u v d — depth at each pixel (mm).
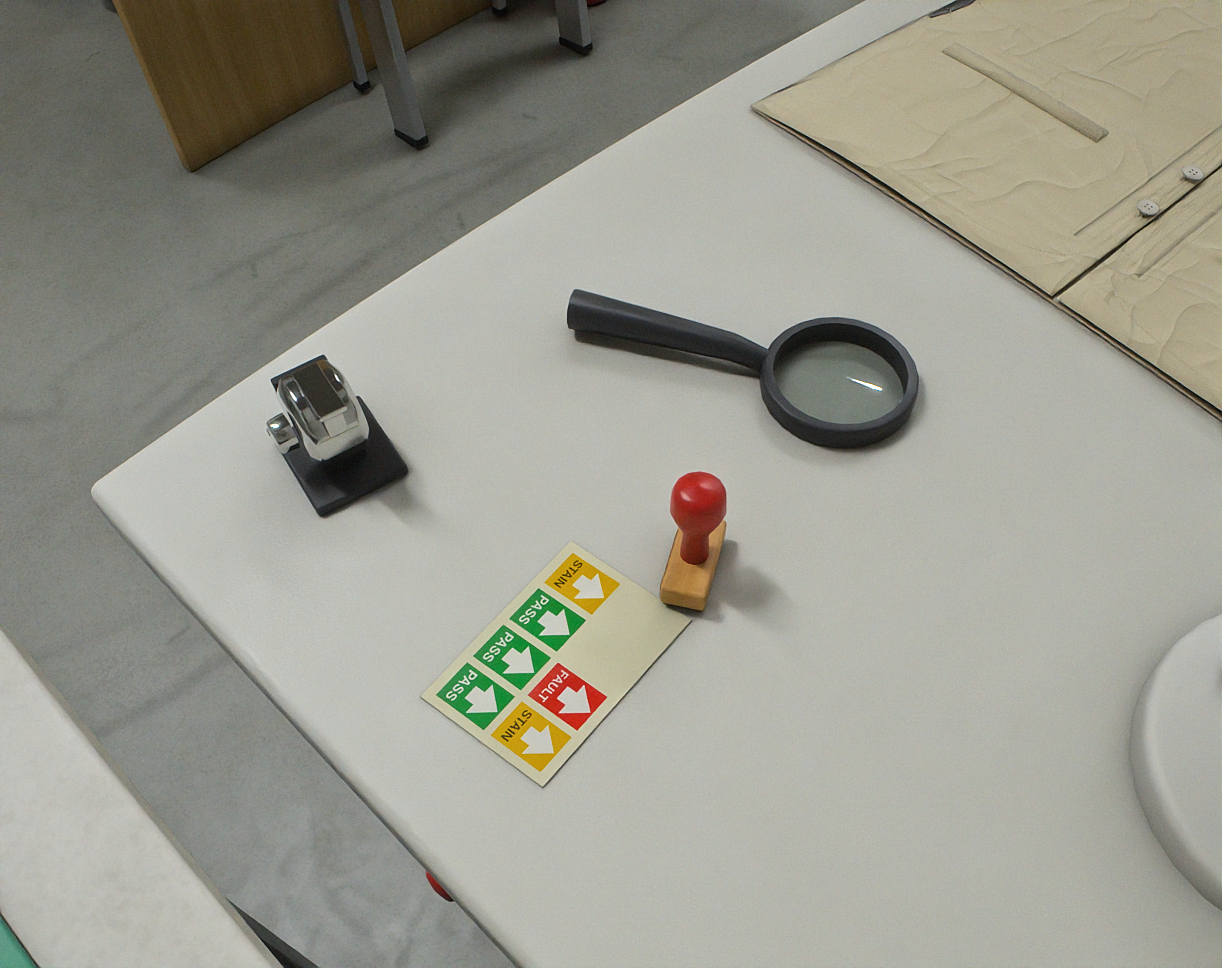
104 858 366
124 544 1383
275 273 1564
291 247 1585
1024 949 412
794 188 570
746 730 447
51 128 1722
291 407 452
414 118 1613
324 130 1691
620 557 479
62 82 1774
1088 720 447
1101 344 526
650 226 559
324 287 1550
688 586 455
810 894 421
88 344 1520
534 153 1657
